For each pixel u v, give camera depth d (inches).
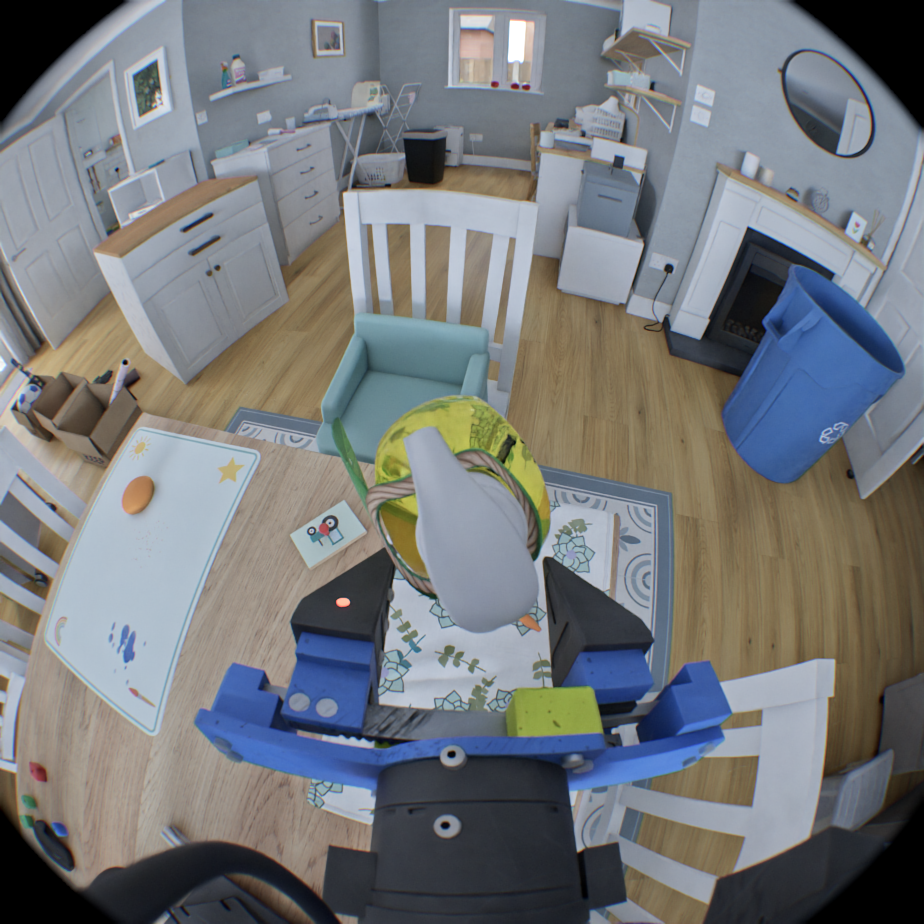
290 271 87.65
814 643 38.80
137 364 69.95
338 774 3.48
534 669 14.66
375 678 4.53
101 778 9.14
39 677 11.13
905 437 39.70
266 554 17.16
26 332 73.95
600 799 31.37
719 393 65.92
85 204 67.66
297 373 65.92
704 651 40.56
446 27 89.32
